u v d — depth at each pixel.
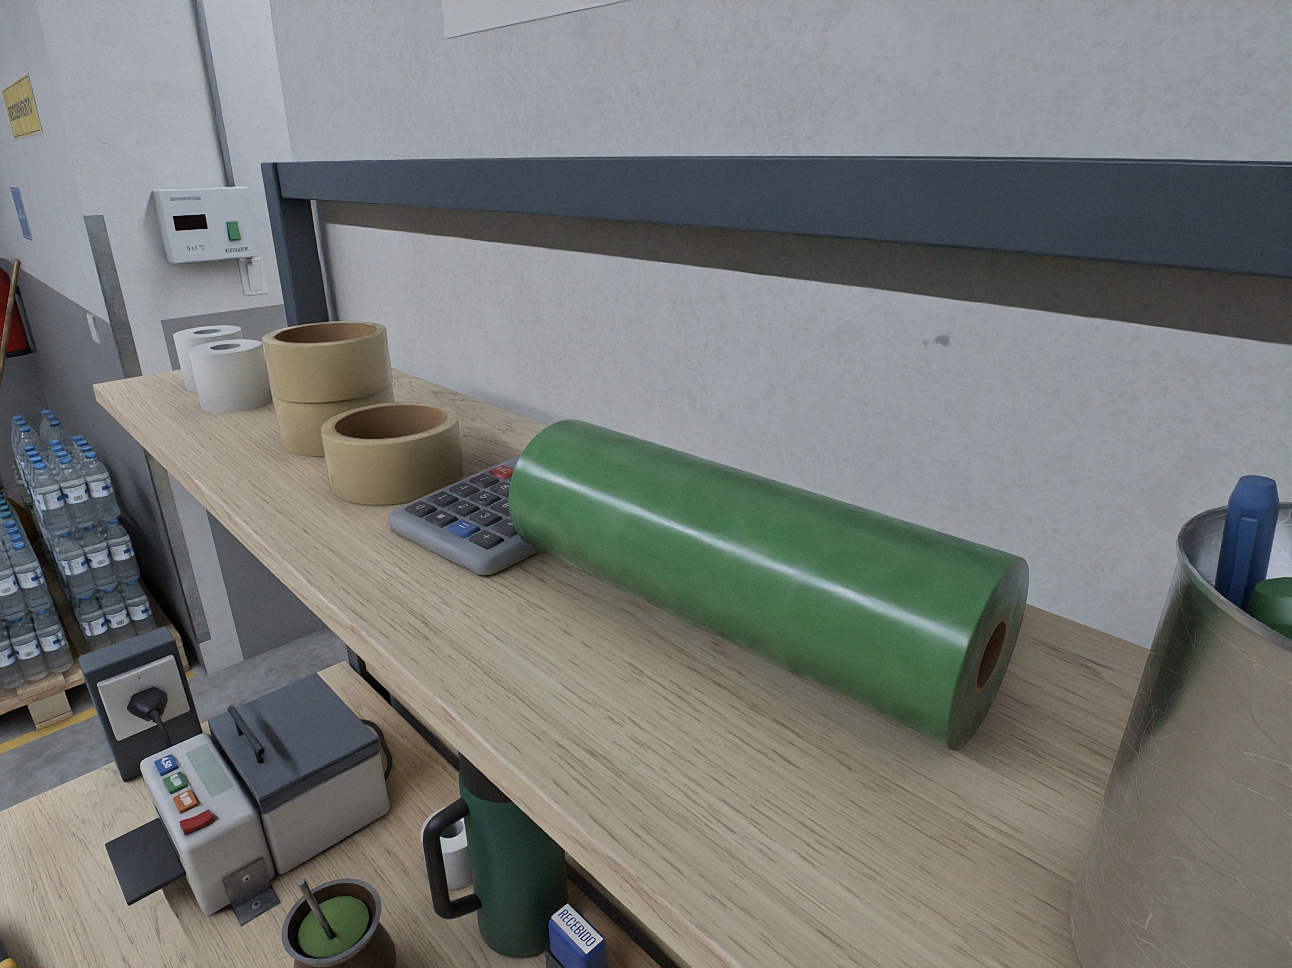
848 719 0.317
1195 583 0.170
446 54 0.665
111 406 0.743
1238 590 0.192
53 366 3.411
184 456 0.600
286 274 0.921
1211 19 0.298
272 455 0.601
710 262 0.518
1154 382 0.349
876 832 0.262
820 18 0.415
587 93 0.557
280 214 0.888
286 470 0.572
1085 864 0.222
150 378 0.820
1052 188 0.312
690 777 0.287
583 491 0.383
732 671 0.347
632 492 0.366
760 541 0.320
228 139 2.169
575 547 0.390
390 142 0.772
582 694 0.332
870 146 0.416
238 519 0.494
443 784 0.937
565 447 0.405
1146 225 0.292
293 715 0.880
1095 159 0.299
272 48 2.182
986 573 0.275
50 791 0.915
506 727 0.312
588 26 0.538
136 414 0.701
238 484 0.547
